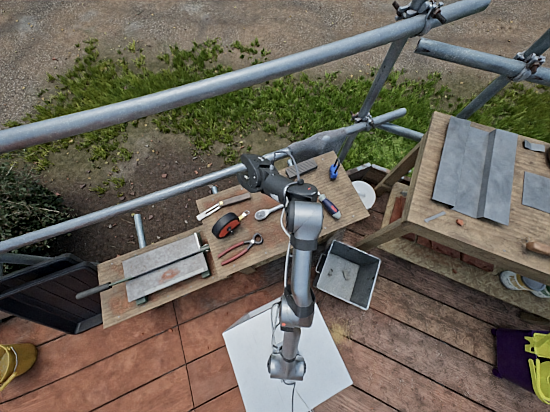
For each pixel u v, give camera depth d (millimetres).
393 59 901
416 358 1411
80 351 1410
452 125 1012
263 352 821
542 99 5302
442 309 1508
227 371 1379
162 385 1354
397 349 1426
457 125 1012
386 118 1209
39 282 1112
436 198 890
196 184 1051
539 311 1311
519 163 977
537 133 4922
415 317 1490
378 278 1573
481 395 1354
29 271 1121
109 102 5236
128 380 1362
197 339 1437
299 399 774
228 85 645
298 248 437
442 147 1006
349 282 1559
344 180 1058
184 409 1317
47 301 1259
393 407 1354
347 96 5372
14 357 1270
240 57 5825
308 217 424
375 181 1802
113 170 4638
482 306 1518
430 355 1418
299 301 438
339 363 811
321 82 5489
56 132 582
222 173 1069
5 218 2948
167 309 1496
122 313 1126
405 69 5658
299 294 434
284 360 639
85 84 5419
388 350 1423
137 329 1453
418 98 5312
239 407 1320
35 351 1396
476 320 1489
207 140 4916
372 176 1761
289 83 5523
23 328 1452
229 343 830
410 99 5314
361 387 1357
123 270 1196
